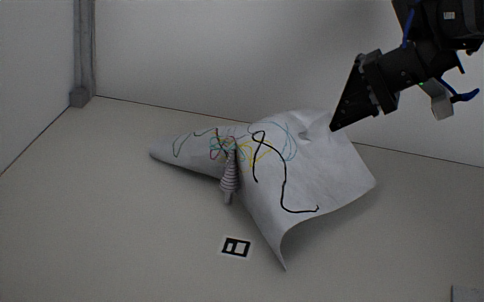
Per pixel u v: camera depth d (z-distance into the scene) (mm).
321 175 899
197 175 998
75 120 1117
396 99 867
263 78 1110
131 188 953
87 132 1084
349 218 932
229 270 815
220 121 1154
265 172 837
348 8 1015
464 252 879
